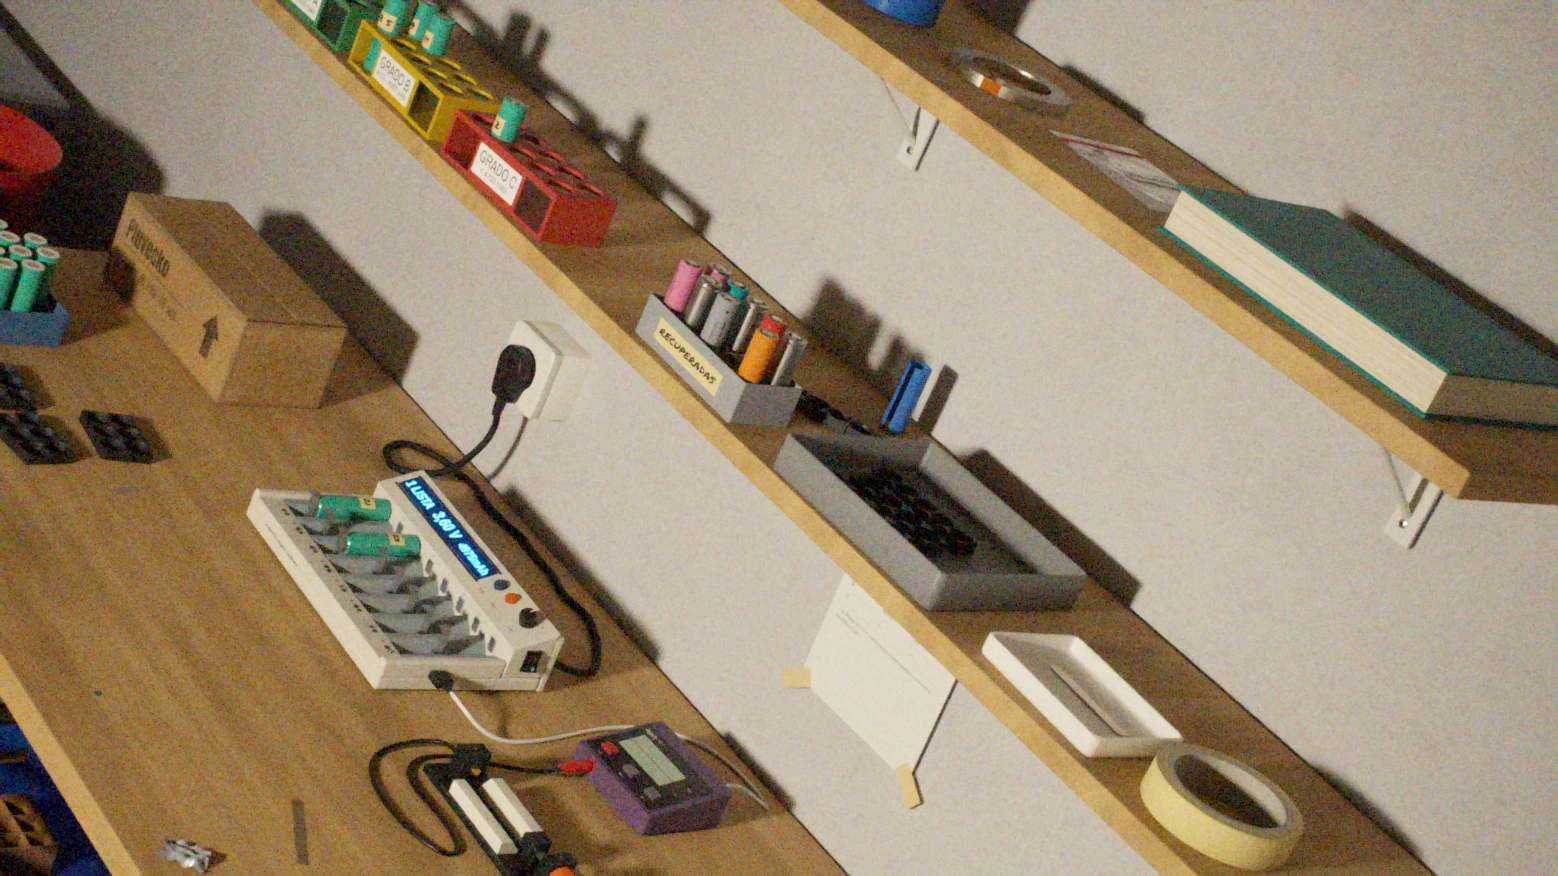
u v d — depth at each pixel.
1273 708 1.806
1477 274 1.703
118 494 2.189
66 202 3.170
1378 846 1.703
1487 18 1.707
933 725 2.038
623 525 2.344
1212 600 1.850
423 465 2.468
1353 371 1.532
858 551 1.799
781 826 2.129
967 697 2.021
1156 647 1.854
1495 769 1.675
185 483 2.252
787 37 2.214
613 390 2.365
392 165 2.649
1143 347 1.908
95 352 2.409
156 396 2.378
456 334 2.551
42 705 1.872
